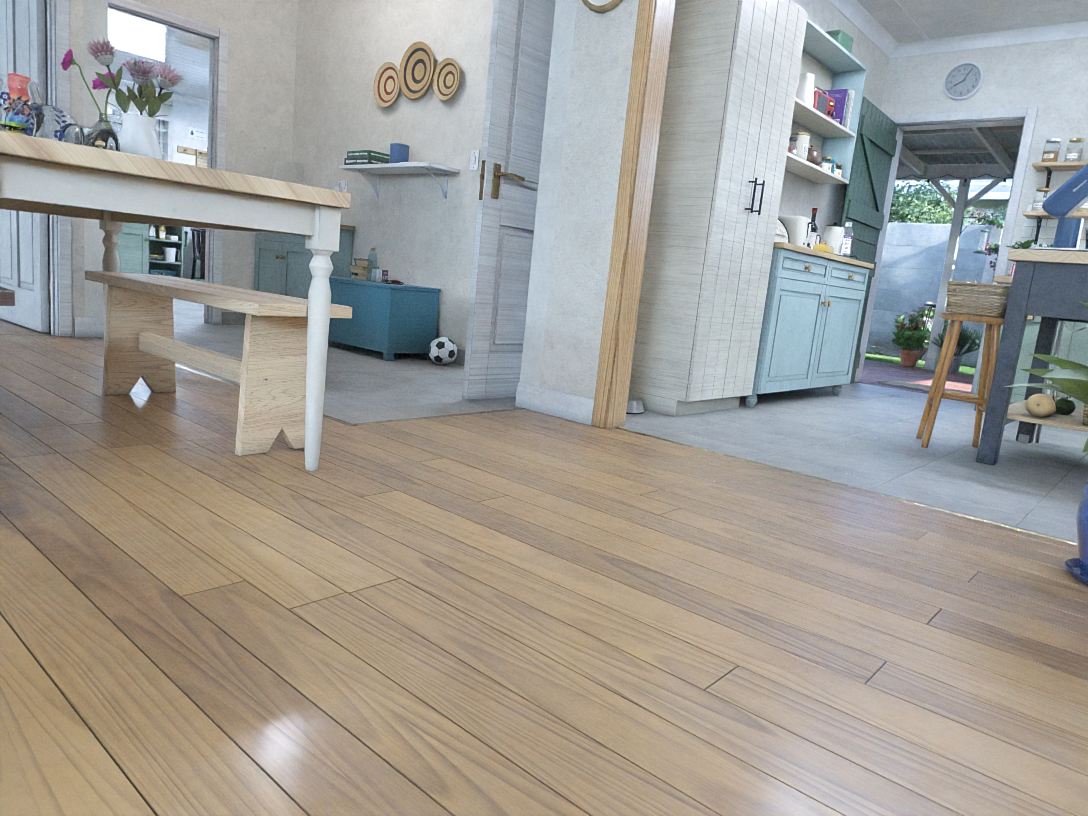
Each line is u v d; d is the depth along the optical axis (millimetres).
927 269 10336
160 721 929
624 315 3049
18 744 862
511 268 3468
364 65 5157
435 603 1333
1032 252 2992
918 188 13105
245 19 5375
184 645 1110
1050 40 5073
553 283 3251
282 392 2213
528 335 3366
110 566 1349
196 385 3144
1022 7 4772
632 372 3731
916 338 8514
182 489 1807
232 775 847
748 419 3718
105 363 2761
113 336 2754
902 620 1465
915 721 1105
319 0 5458
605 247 3057
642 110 2898
